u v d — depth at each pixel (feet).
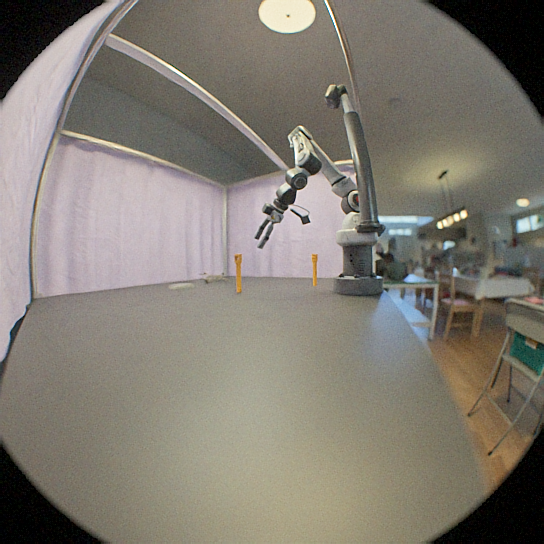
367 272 1.754
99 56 1.291
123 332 0.759
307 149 1.366
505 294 3.648
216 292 2.119
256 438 0.271
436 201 11.978
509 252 7.330
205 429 0.285
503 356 1.481
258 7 1.259
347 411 0.323
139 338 0.716
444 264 5.668
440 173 7.444
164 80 3.082
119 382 0.382
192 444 0.241
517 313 1.289
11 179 0.319
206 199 4.312
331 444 0.241
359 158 1.445
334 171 1.760
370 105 4.244
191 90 1.467
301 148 1.382
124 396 0.332
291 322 1.001
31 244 1.878
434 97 2.780
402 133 5.266
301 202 3.954
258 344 0.728
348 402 0.352
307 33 1.970
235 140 6.935
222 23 1.634
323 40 2.120
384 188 11.504
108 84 2.365
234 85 3.842
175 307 1.356
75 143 1.490
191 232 3.991
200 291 2.204
